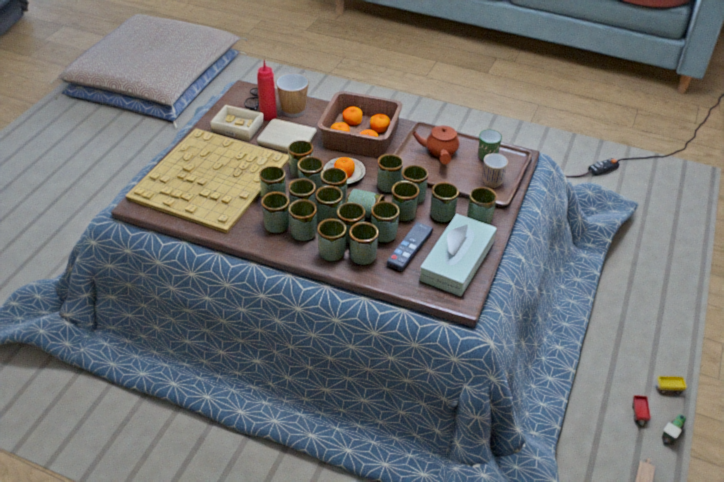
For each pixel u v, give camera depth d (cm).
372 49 363.9
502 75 349.3
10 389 220.4
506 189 225.0
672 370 229.7
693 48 320.5
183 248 210.4
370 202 210.5
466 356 188.7
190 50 331.3
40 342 221.9
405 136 244.3
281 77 248.1
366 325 195.6
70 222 272.4
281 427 207.8
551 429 209.0
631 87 344.3
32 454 205.4
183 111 323.4
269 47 363.6
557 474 193.5
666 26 321.4
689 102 336.5
